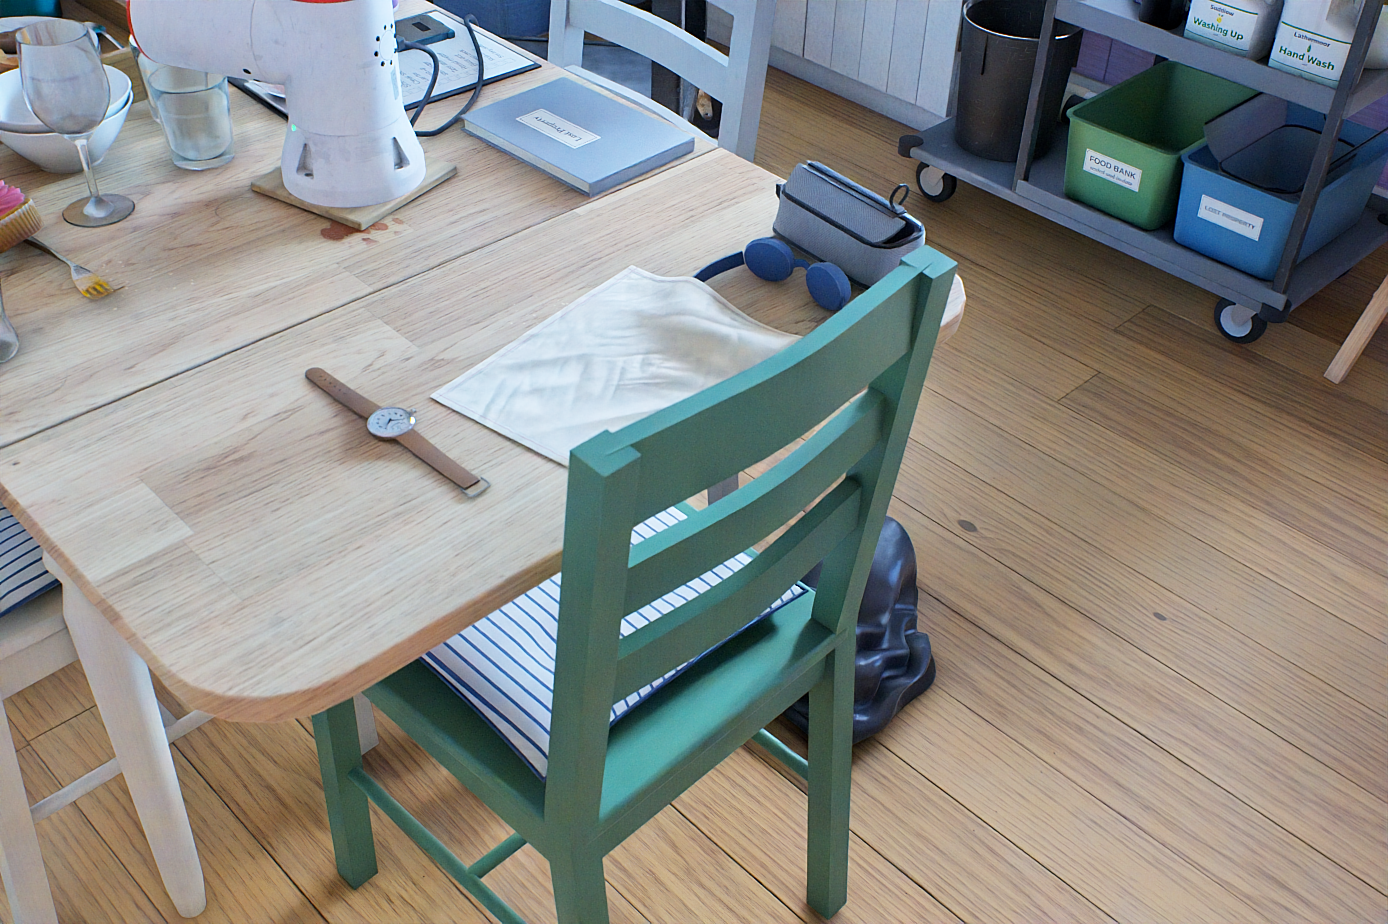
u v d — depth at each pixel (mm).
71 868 1754
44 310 1348
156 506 1140
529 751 1299
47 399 1242
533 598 1434
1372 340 2742
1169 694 2025
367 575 1089
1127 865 1800
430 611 1062
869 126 3397
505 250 1458
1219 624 2136
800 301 1404
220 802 1834
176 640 1031
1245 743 1959
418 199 1534
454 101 1721
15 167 1560
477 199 1538
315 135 1466
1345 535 2300
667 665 1204
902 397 1249
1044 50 2668
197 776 1864
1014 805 1867
